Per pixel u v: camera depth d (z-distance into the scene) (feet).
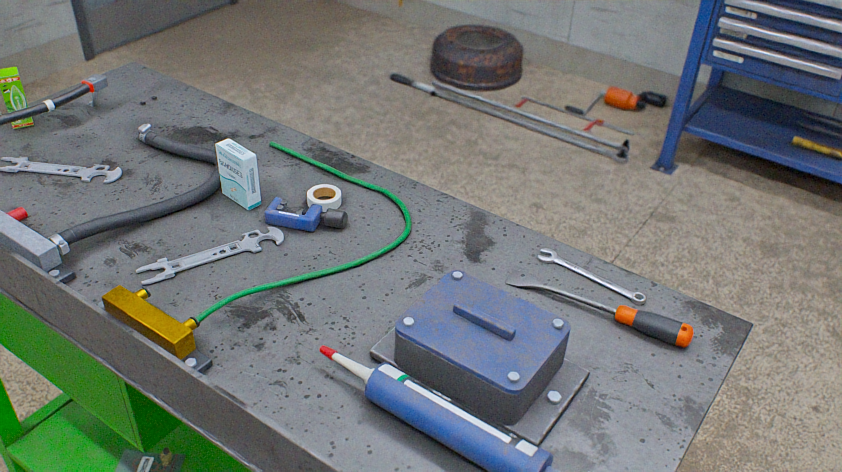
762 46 8.909
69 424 5.979
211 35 13.327
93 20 12.192
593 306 3.750
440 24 13.660
